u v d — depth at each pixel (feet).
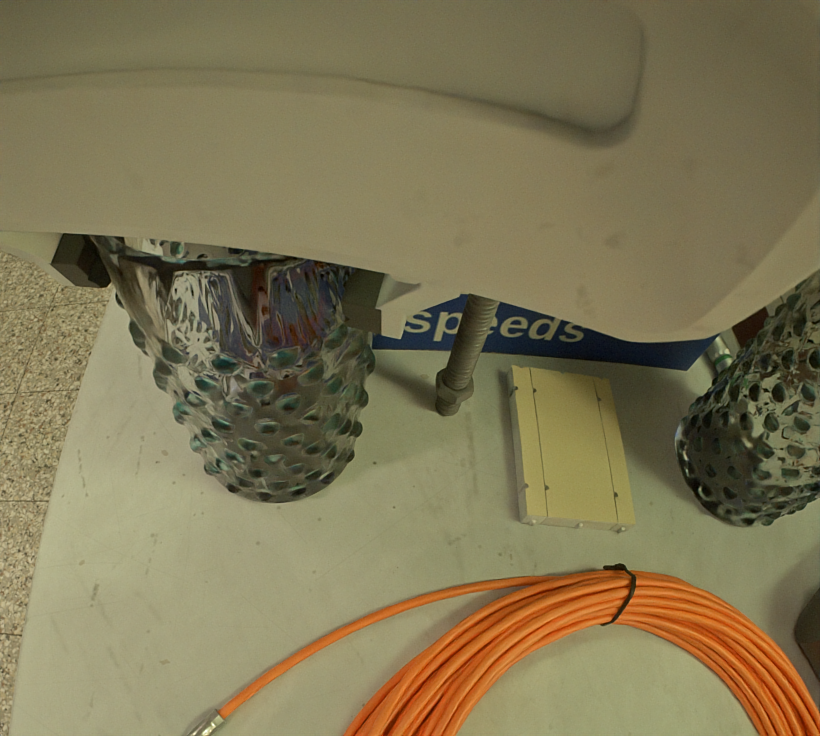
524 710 0.653
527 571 0.717
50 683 0.651
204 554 0.717
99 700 0.647
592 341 0.797
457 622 0.692
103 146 0.182
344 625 0.688
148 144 0.178
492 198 0.172
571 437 0.756
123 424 0.786
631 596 0.628
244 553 0.718
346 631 0.672
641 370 0.848
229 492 0.748
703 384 0.846
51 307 4.077
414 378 0.822
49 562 0.708
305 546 0.723
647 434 0.801
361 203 0.197
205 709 0.648
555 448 0.748
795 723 0.596
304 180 0.189
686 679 0.666
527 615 0.637
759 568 0.725
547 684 0.665
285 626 0.686
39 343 3.935
